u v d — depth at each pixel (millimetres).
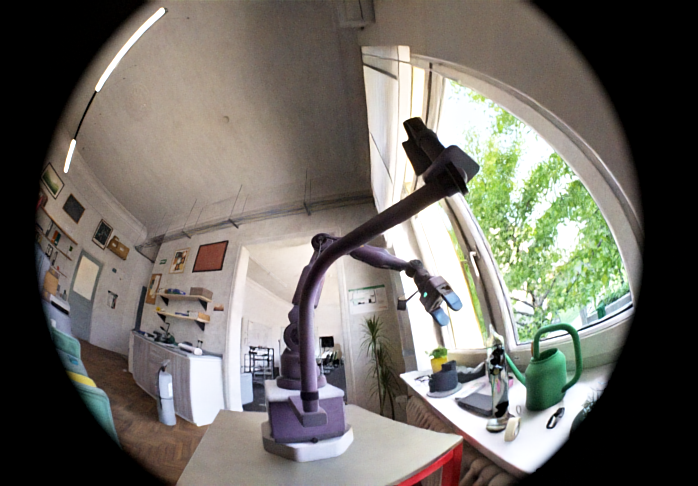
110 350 1320
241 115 1875
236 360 1838
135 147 1606
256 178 2814
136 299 2734
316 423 179
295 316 450
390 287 2028
